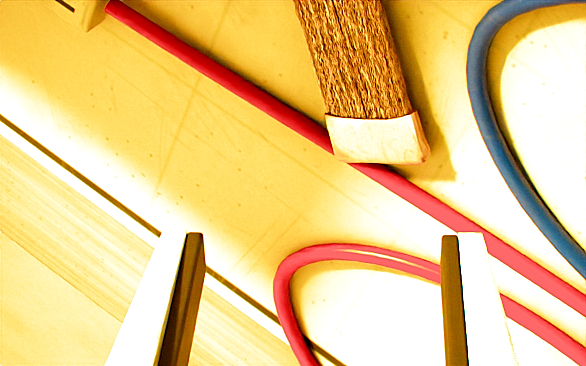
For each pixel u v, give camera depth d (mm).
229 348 288
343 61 217
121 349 127
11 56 270
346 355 267
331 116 225
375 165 230
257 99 235
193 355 297
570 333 230
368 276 250
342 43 215
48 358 324
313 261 251
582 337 229
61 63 263
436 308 245
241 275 270
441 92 215
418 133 218
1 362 318
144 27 238
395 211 236
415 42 212
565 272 223
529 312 231
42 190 292
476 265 139
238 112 243
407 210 235
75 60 260
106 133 268
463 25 205
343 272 253
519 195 215
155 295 135
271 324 274
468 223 226
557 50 198
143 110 257
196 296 141
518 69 204
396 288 248
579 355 228
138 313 132
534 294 230
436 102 217
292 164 244
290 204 250
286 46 228
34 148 284
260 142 245
